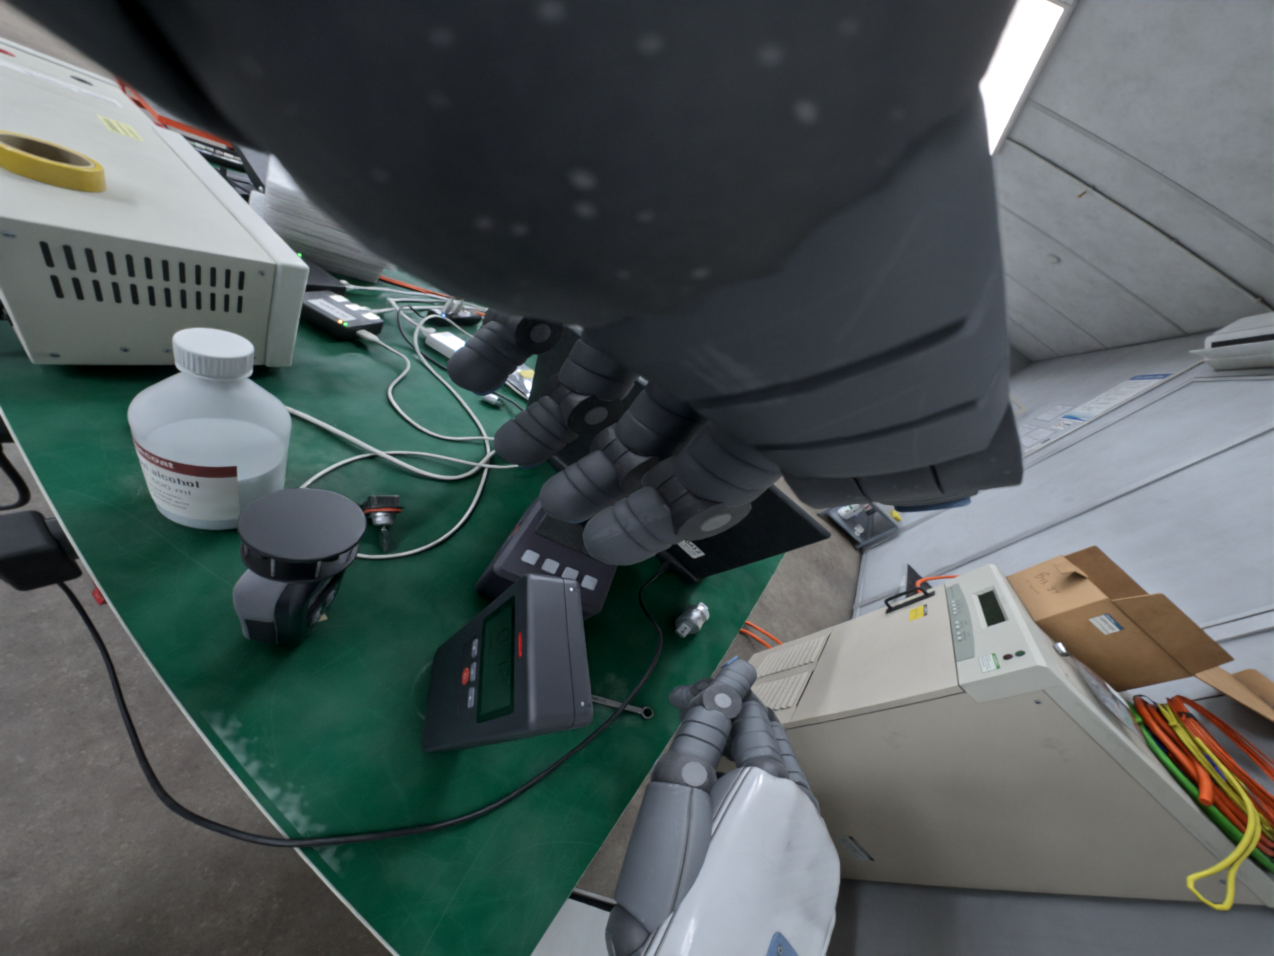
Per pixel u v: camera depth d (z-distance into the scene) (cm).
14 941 34.2
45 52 177.0
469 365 11.1
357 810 18.6
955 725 60.4
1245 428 131.0
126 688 54.2
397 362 49.8
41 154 21.0
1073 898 56.7
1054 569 79.0
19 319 21.0
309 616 20.4
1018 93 167.3
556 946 38.3
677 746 18.3
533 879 20.2
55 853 39.8
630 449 11.3
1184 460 139.1
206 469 19.8
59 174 20.4
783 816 14.8
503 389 59.7
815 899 13.5
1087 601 65.3
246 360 18.0
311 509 16.3
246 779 17.2
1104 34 124.2
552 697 14.3
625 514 9.7
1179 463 139.7
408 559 31.9
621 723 31.3
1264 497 101.7
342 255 54.4
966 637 69.9
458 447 45.2
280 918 46.0
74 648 53.7
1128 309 264.8
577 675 15.6
